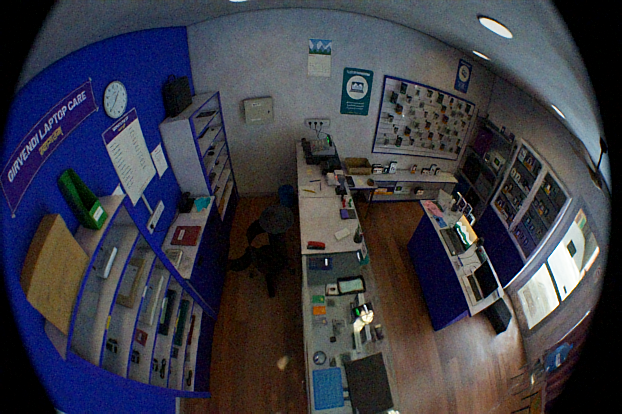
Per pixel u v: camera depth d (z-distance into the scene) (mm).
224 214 2515
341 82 2221
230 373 1512
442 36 1413
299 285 2275
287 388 1461
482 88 2026
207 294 1687
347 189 2043
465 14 511
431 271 1953
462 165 3086
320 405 778
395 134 2590
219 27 1638
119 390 511
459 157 2965
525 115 1365
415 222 2973
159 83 1340
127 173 1072
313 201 1909
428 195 3325
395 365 1561
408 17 1207
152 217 1386
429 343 1661
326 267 1382
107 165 845
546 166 986
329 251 1524
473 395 1000
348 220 1748
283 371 1585
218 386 1390
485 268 1265
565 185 709
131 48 816
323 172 2169
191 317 1381
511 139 1645
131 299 769
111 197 752
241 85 2160
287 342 1804
